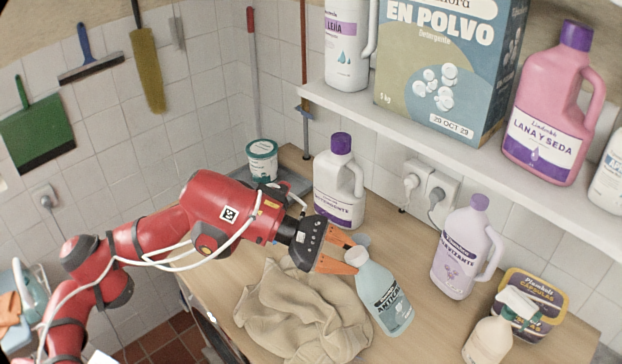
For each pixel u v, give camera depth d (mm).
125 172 1416
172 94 1419
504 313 649
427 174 1017
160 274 1786
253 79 1453
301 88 933
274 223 643
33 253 1229
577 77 530
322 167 1057
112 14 1100
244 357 1084
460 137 732
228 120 1680
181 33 1287
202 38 1397
